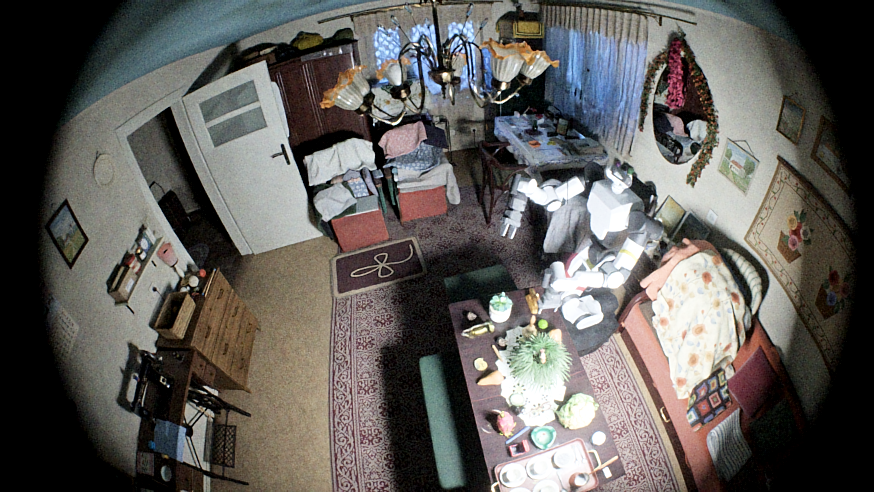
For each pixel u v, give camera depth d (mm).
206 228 3719
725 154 1368
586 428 1163
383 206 3053
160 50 860
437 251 2974
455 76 1250
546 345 1317
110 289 994
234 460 1388
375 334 2335
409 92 835
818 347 643
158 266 1554
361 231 2985
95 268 900
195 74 1955
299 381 2035
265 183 2676
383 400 1925
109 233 1056
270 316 2505
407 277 2749
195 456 1299
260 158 2498
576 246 1955
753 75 905
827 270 630
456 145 4535
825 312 625
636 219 1165
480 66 3891
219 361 1620
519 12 3241
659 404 1566
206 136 2138
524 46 940
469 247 2981
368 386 2007
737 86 1073
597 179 1418
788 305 953
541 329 1602
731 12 711
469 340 1596
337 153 2980
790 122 751
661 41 1572
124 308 1122
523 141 2899
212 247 3355
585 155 2660
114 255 1093
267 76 2040
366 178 2866
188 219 4014
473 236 3093
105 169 989
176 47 1050
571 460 1032
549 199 1543
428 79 3662
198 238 3553
